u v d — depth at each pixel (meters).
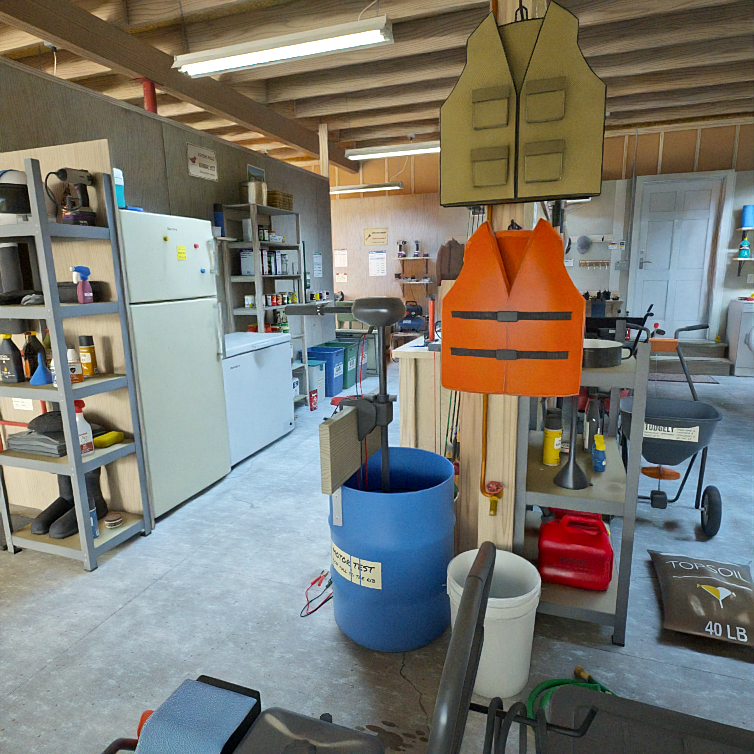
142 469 2.650
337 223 8.149
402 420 2.958
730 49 4.427
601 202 6.854
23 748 1.501
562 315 1.499
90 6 3.624
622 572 1.803
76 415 2.374
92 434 2.555
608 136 6.678
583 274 7.100
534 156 1.456
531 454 2.231
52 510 2.600
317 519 2.852
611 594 1.959
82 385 2.326
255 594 2.198
